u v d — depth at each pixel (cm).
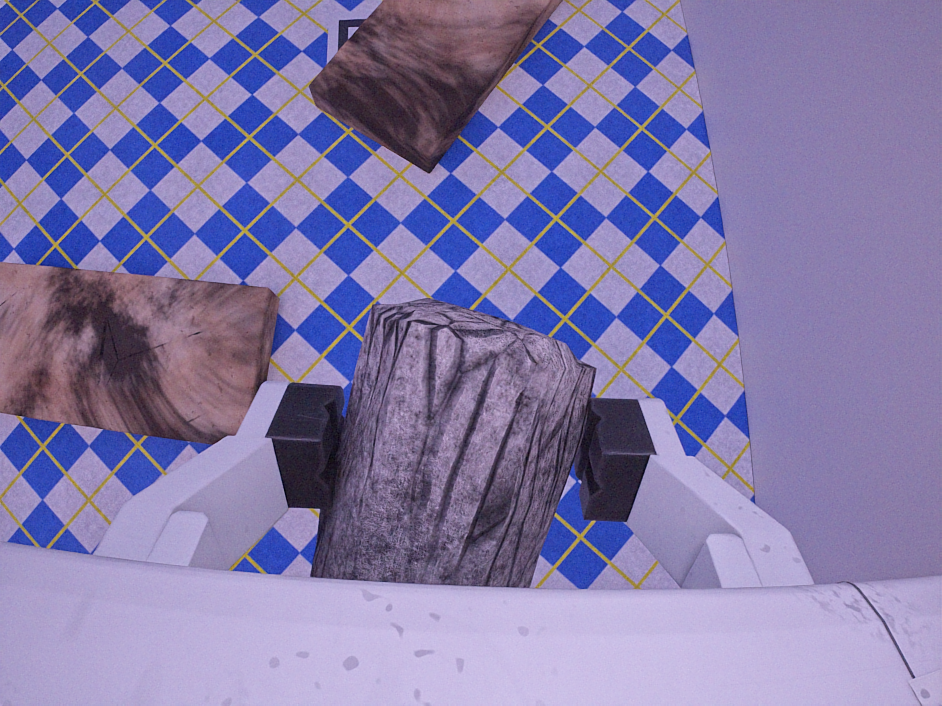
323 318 41.1
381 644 5.3
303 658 5.1
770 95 35.5
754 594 5.9
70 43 43.7
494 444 8.5
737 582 6.8
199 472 8.0
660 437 9.3
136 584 5.6
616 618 5.6
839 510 30.9
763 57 35.7
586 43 45.9
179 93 43.4
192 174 42.3
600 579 39.3
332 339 40.9
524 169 43.7
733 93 40.3
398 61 41.5
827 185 30.8
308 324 41.0
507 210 43.1
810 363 33.6
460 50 41.9
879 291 27.2
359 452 9.4
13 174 41.6
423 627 5.5
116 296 37.6
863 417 28.8
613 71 45.6
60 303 37.3
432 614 5.6
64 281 37.6
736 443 41.3
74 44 43.7
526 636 5.4
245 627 5.3
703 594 6.0
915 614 5.5
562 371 8.7
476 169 43.5
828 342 31.7
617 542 39.7
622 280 42.7
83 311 37.3
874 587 6.0
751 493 40.8
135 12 44.4
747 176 39.6
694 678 5.1
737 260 42.0
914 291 24.7
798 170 33.4
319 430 9.1
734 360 42.3
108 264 40.9
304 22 44.9
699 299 42.9
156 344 37.3
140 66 43.6
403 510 8.7
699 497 8.1
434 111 40.9
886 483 27.0
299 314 41.1
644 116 45.1
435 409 8.4
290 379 40.3
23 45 43.5
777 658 5.2
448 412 8.4
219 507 8.2
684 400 41.6
